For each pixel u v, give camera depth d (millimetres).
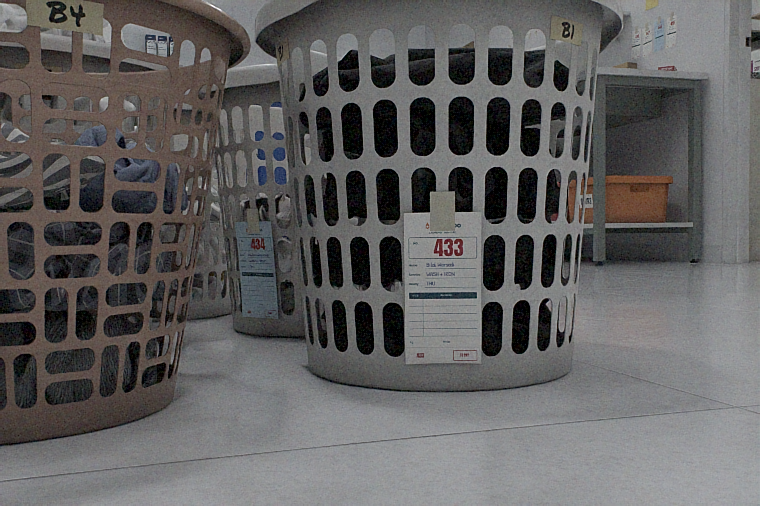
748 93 3446
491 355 784
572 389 762
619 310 1501
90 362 639
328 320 802
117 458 547
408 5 711
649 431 602
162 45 6164
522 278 806
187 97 637
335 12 741
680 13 3701
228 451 559
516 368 765
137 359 682
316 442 579
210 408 697
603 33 920
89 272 610
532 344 772
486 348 769
